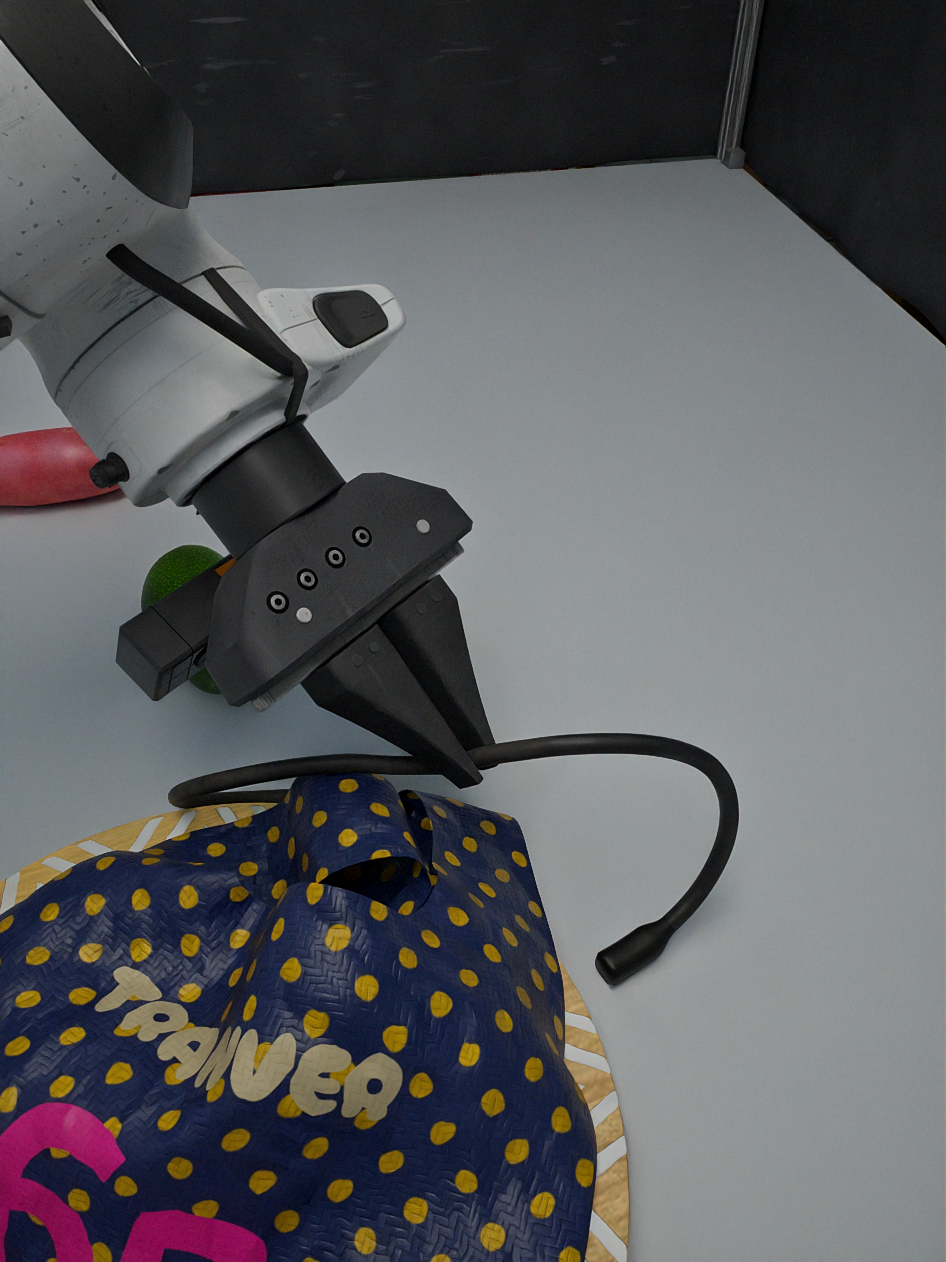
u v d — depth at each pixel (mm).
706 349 838
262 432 364
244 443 362
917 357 826
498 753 391
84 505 681
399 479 401
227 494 369
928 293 872
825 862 471
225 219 1051
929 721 535
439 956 349
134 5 983
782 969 432
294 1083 314
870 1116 387
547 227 1030
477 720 403
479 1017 339
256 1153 314
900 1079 397
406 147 1118
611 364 820
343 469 711
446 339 853
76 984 364
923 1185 369
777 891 460
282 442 372
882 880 463
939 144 827
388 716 382
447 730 394
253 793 488
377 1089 322
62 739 529
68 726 535
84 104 261
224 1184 313
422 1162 329
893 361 821
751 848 477
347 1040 320
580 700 547
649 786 504
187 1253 316
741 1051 406
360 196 1097
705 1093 394
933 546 644
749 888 461
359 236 1016
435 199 1089
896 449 726
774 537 652
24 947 375
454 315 886
